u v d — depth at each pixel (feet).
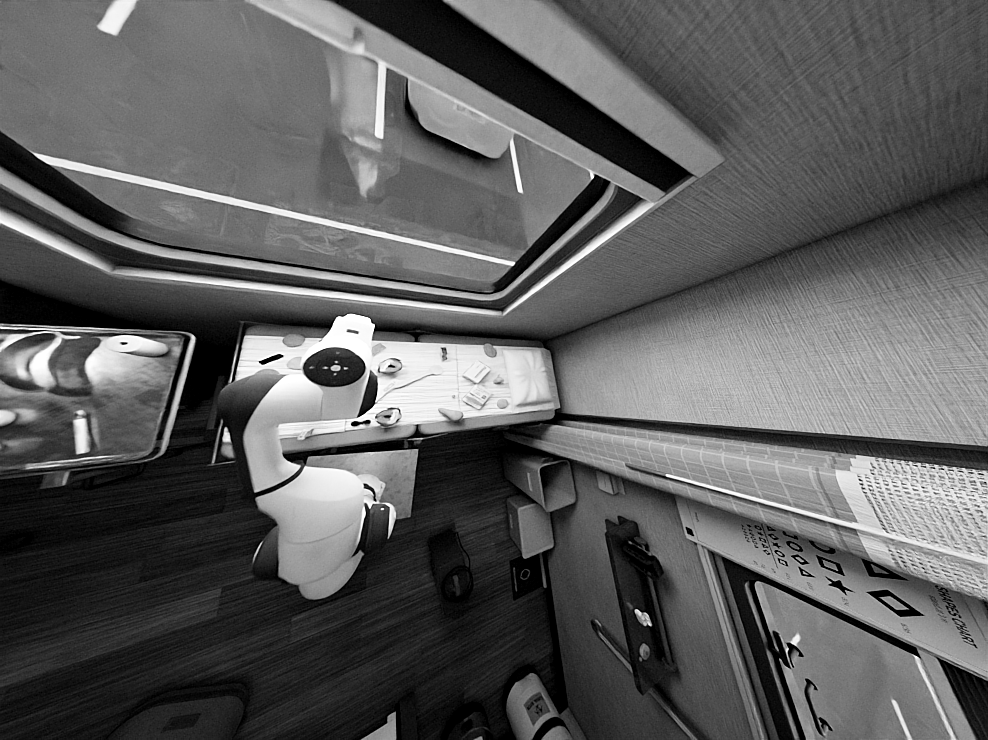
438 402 3.319
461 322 3.590
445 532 5.058
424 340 3.515
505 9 0.618
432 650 4.437
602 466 3.149
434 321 3.468
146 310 2.537
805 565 2.067
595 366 4.020
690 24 0.730
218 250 1.775
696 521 2.797
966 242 1.445
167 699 3.020
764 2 0.695
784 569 2.175
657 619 3.165
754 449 2.261
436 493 5.246
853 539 1.463
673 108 0.923
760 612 2.477
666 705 3.115
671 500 3.187
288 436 2.528
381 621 4.258
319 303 2.612
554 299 2.888
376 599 4.316
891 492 1.394
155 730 2.762
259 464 0.976
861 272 1.765
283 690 3.575
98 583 3.187
